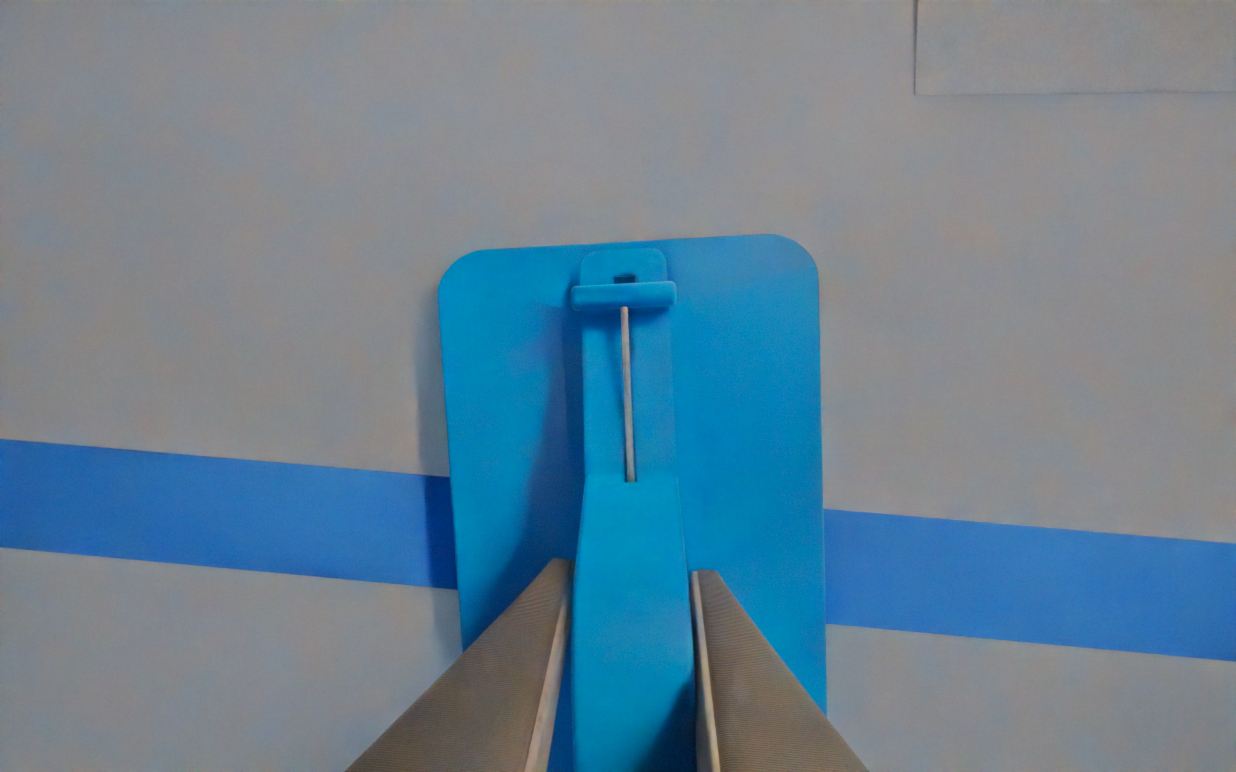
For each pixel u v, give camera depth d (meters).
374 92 0.173
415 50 0.171
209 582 0.188
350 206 0.176
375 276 0.177
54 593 0.190
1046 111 0.165
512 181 0.173
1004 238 0.168
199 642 0.189
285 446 0.183
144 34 0.174
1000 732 0.180
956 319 0.170
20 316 0.183
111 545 0.188
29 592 0.191
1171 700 0.177
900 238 0.169
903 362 0.172
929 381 0.172
